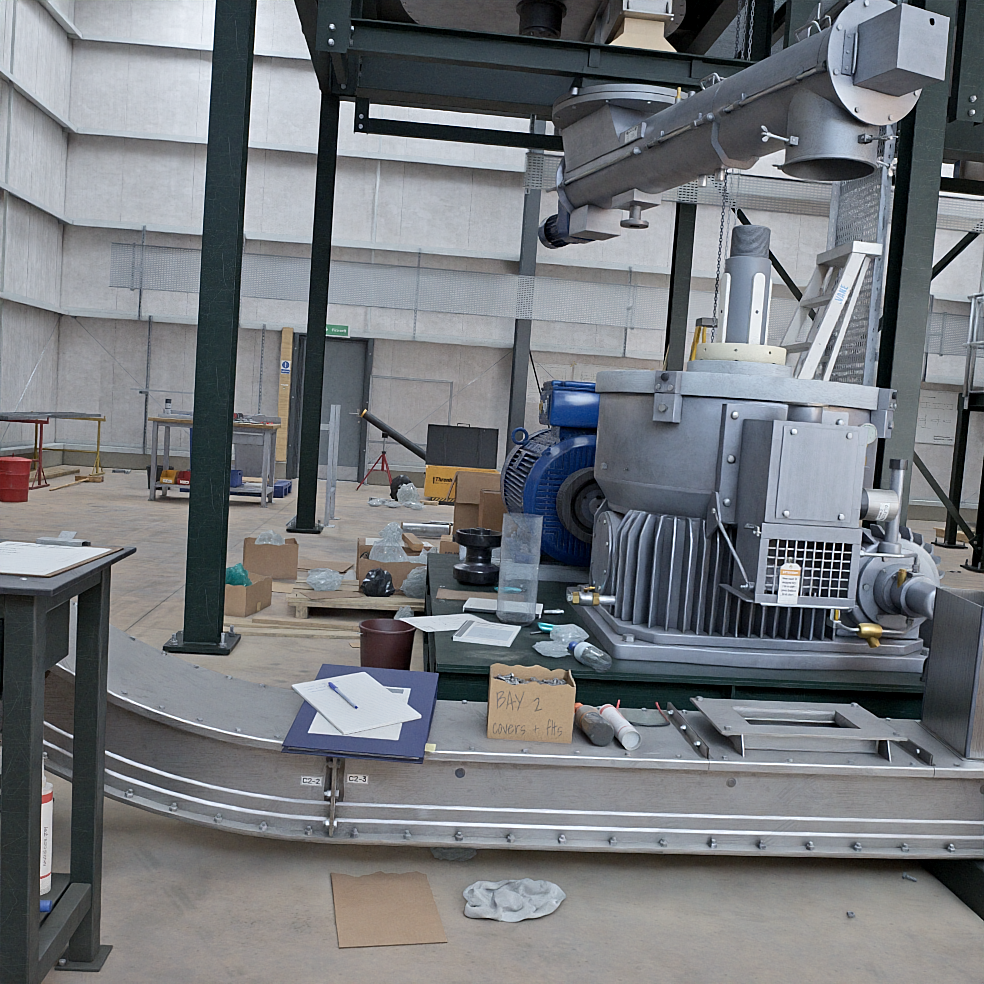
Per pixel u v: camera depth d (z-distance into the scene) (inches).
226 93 164.10
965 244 348.74
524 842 90.64
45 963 65.31
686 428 122.85
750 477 115.51
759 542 110.08
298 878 92.53
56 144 512.93
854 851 93.39
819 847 93.82
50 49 494.57
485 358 557.69
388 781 90.24
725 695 118.62
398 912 87.28
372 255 542.72
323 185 325.81
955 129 218.15
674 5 212.79
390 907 88.04
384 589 207.61
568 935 85.75
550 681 97.31
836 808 94.26
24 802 60.67
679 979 79.93
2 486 356.95
